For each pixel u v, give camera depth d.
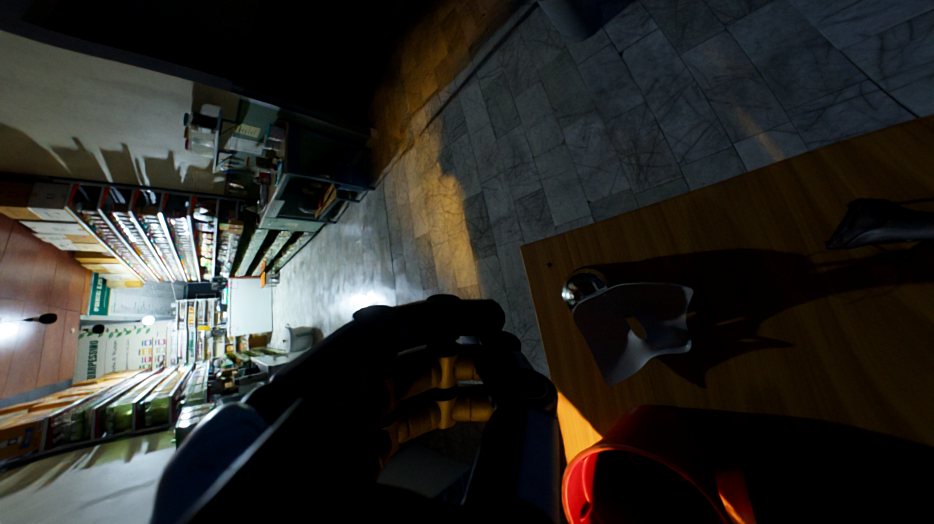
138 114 1.710
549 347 0.446
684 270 0.314
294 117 2.133
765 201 0.253
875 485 0.158
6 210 1.845
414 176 2.108
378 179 2.553
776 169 0.245
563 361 0.426
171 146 2.120
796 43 0.603
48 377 2.698
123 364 5.322
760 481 0.195
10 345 2.119
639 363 0.332
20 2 1.046
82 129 1.659
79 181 2.192
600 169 1.086
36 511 1.021
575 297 0.353
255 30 2.392
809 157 0.221
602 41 1.084
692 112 0.839
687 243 0.313
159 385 3.129
